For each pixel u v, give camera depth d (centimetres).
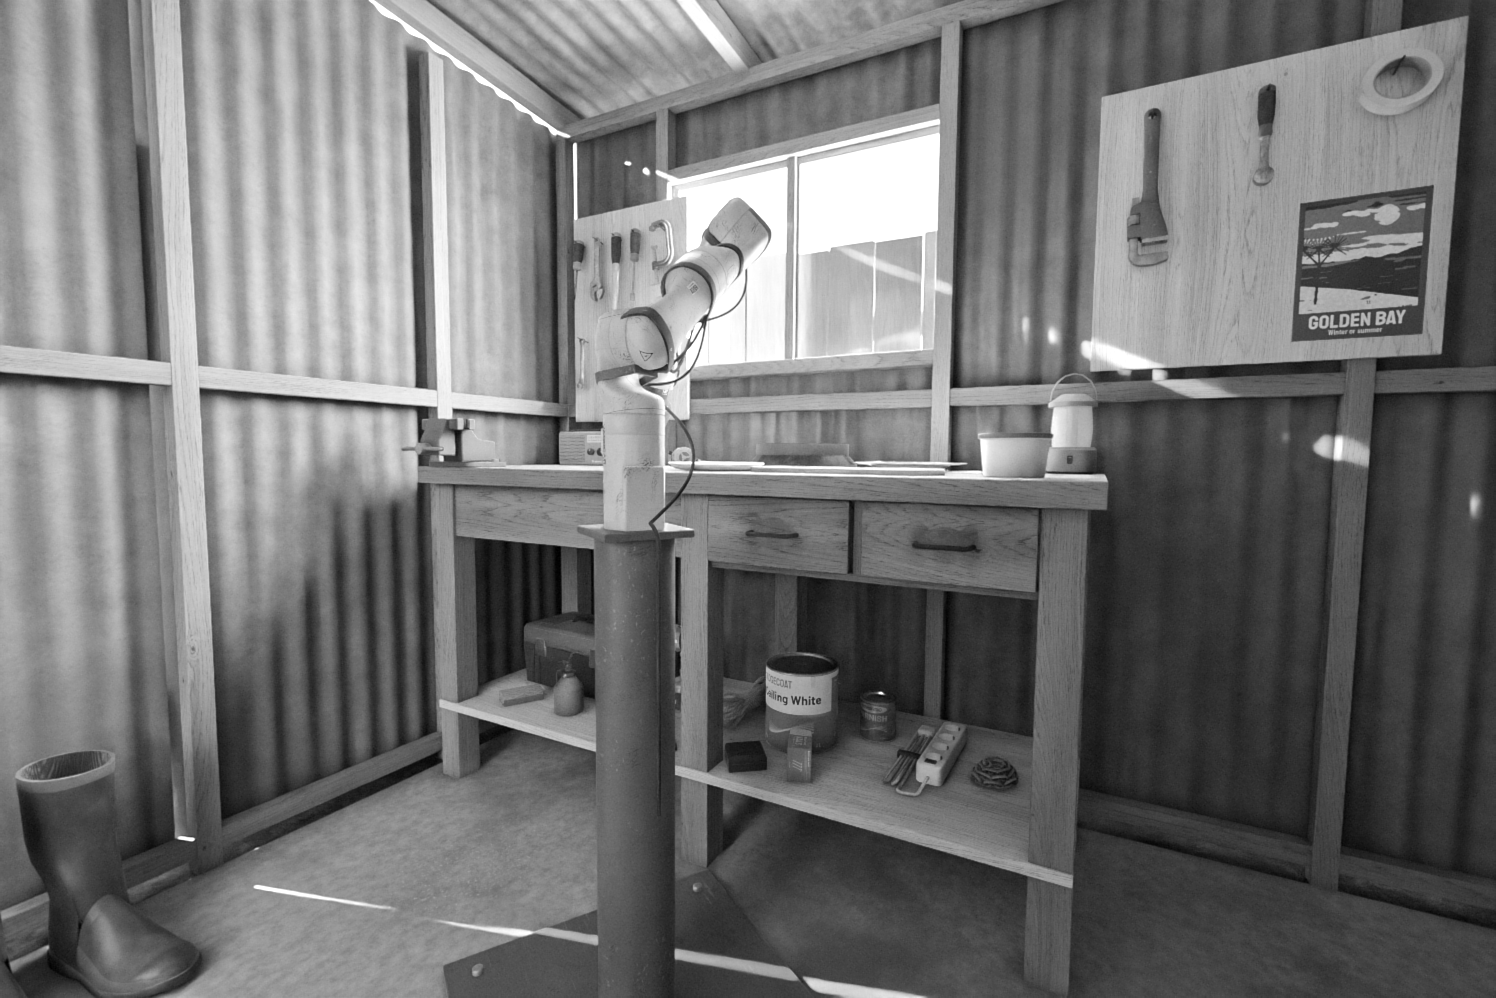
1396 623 133.9
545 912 128.1
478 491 171.3
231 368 145.4
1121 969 114.9
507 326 211.8
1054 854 108.4
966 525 111.5
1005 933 123.4
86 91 122.3
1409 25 126.9
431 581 190.9
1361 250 127.8
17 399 116.6
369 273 171.4
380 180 172.1
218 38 140.9
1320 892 135.9
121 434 129.4
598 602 95.8
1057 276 158.8
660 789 92.4
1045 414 162.6
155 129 128.4
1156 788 155.8
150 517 132.9
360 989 109.4
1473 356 126.1
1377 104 121.6
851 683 191.7
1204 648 149.8
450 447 165.6
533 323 219.9
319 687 164.7
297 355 156.4
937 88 169.8
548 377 227.2
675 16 180.3
